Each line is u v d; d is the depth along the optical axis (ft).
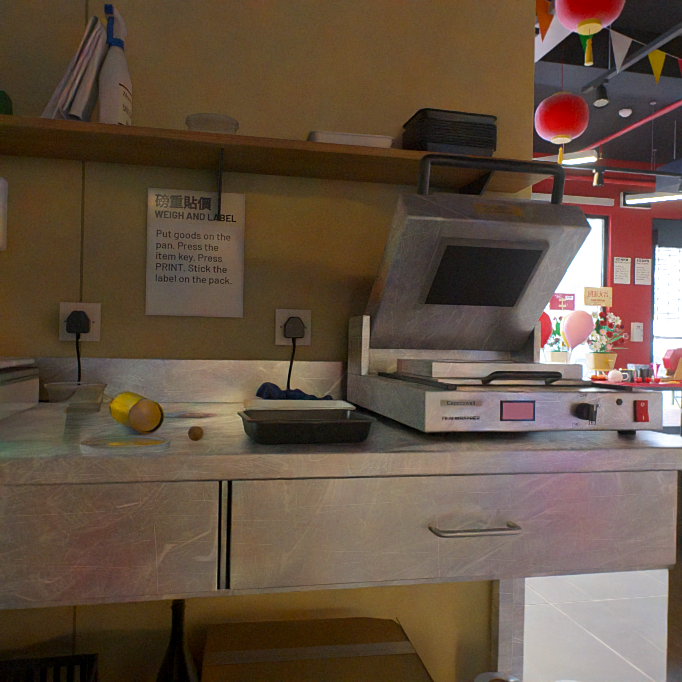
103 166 4.771
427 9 5.291
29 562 2.624
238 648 4.030
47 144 4.345
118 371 4.759
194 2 4.901
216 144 4.266
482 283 4.257
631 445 3.172
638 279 25.032
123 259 4.805
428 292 4.259
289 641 4.134
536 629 7.677
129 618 4.830
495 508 3.052
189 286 4.886
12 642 4.661
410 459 2.869
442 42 5.320
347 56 5.153
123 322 4.808
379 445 3.007
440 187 5.301
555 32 11.575
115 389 4.755
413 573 2.968
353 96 5.165
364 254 5.193
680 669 3.270
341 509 2.895
